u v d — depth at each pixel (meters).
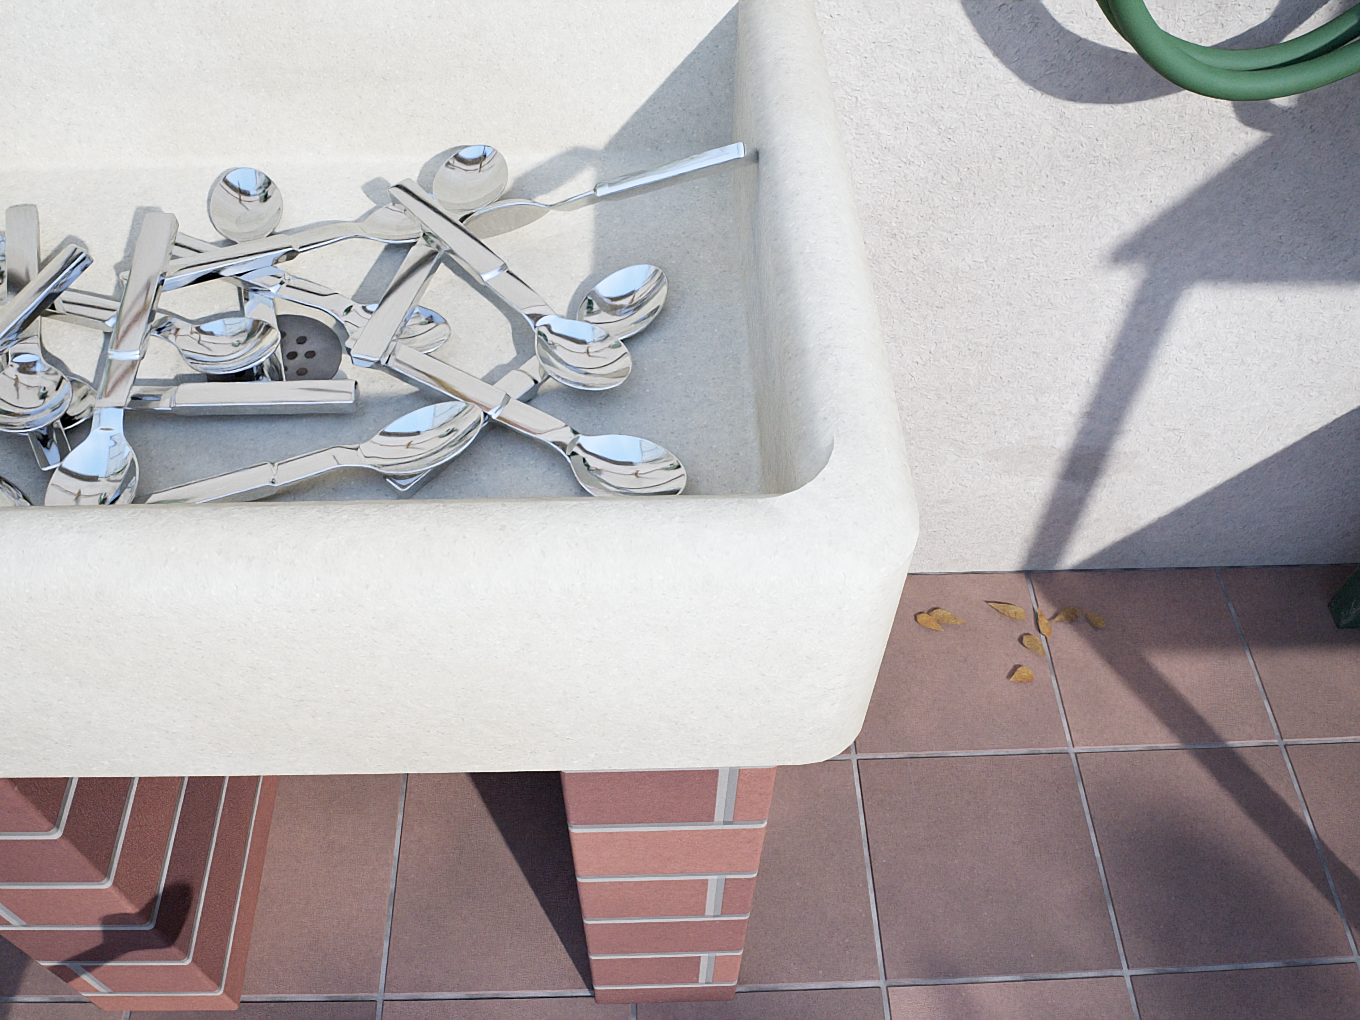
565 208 0.597
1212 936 0.953
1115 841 1.003
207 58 0.635
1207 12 0.706
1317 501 1.105
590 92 0.662
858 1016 0.912
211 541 0.381
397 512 0.390
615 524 0.388
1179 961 0.940
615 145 0.691
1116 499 1.092
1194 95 0.753
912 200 0.815
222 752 0.468
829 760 1.048
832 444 0.412
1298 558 1.180
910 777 1.038
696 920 0.762
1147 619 1.145
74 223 0.652
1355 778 1.042
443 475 0.542
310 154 0.686
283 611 0.389
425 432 0.543
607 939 0.786
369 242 0.644
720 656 0.421
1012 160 0.790
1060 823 1.013
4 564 0.378
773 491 0.502
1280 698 1.092
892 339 0.920
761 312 0.538
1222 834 1.008
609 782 0.592
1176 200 0.820
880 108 0.756
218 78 0.645
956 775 1.040
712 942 0.798
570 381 0.558
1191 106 0.759
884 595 0.403
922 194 0.811
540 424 0.543
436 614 0.394
